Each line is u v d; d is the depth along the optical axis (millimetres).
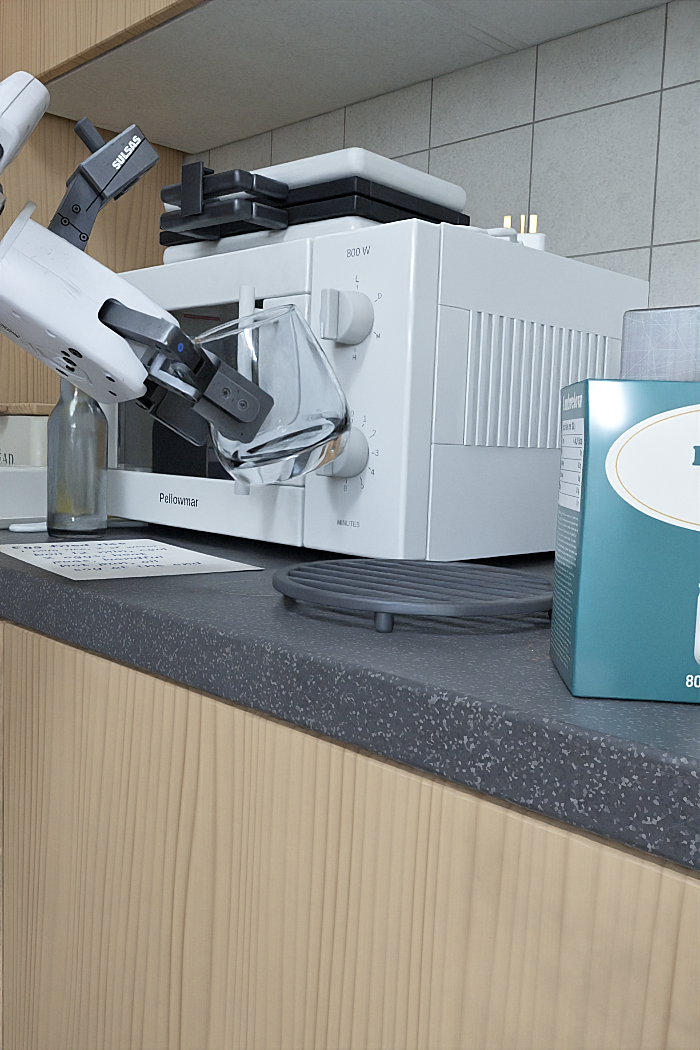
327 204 815
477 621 541
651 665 379
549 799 352
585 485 374
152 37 1054
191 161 1504
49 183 1352
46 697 648
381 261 674
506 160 1073
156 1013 563
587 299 810
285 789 468
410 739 401
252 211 816
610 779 334
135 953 577
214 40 1055
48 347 513
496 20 980
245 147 1406
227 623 509
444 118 1135
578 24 982
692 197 920
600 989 344
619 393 370
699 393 367
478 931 384
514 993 372
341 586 538
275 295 759
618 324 849
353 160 796
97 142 525
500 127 1078
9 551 765
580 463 384
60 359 525
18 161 1317
